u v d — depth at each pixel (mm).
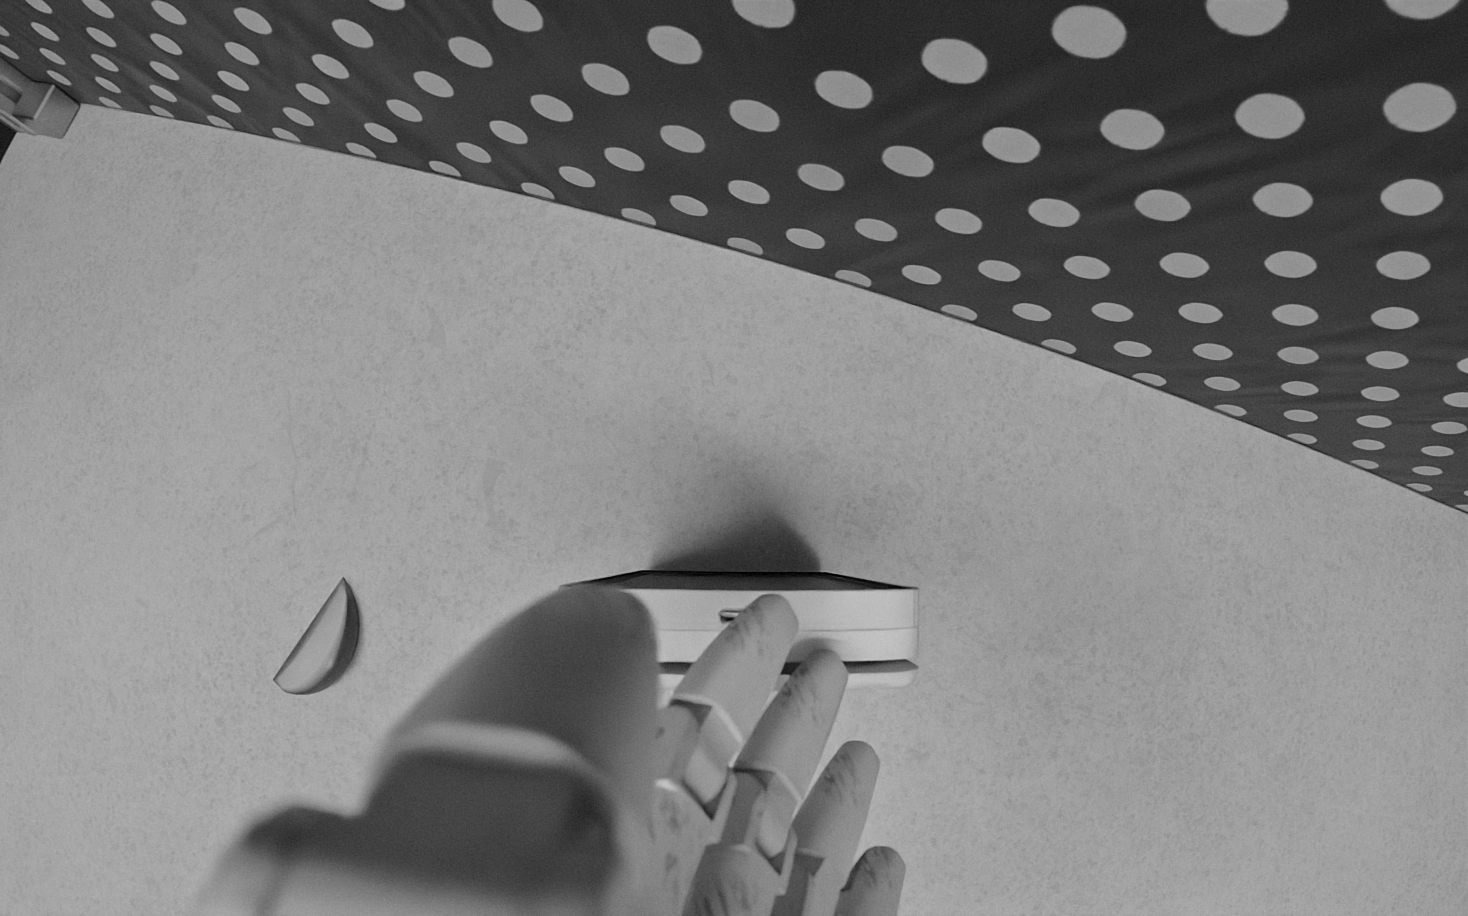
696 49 195
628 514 308
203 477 290
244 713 274
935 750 303
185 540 284
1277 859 306
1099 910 295
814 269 330
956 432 328
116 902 245
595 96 231
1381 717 325
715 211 299
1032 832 299
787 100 209
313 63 240
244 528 289
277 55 237
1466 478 305
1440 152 132
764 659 114
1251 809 309
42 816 247
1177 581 326
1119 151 184
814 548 313
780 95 207
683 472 314
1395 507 347
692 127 238
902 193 244
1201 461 338
